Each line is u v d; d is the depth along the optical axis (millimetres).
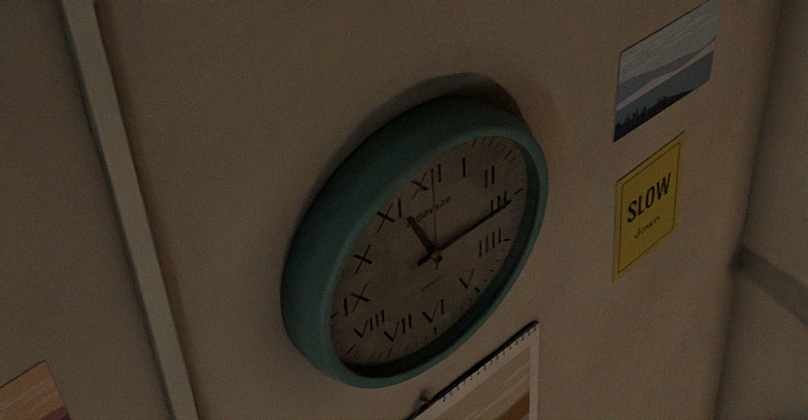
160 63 706
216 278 823
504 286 1032
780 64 1311
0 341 711
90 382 779
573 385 1315
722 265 1474
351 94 841
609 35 1053
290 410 953
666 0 1097
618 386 1406
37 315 723
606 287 1268
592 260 1217
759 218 1445
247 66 758
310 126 824
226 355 867
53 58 652
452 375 1114
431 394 1102
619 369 1386
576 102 1062
